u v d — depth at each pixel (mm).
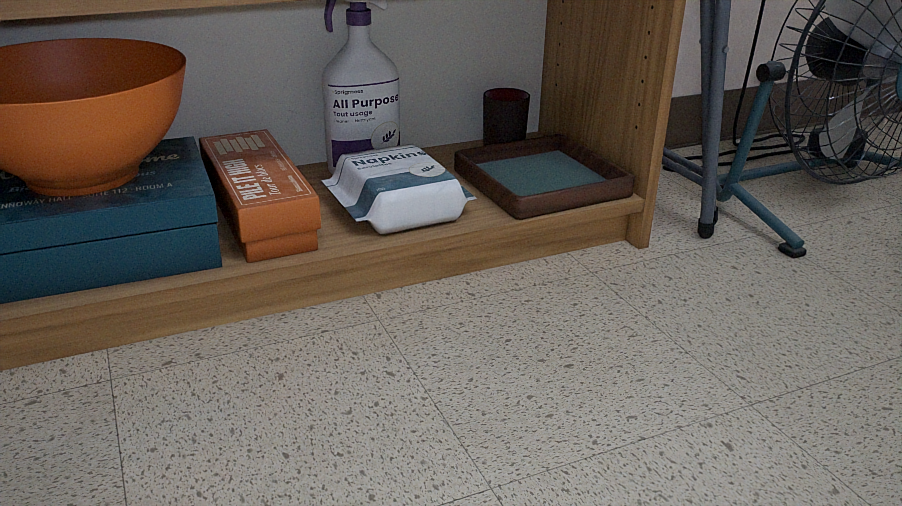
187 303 927
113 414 812
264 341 930
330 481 736
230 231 1003
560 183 1137
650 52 1042
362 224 1027
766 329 972
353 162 1045
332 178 1081
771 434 804
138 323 913
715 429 809
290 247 946
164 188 891
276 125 1157
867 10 1124
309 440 784
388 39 1169
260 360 897
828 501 725
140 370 877
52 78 966
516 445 783
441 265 1054
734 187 1218
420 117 1247
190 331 945
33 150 784
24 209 837
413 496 721
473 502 716
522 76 1290
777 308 1014
